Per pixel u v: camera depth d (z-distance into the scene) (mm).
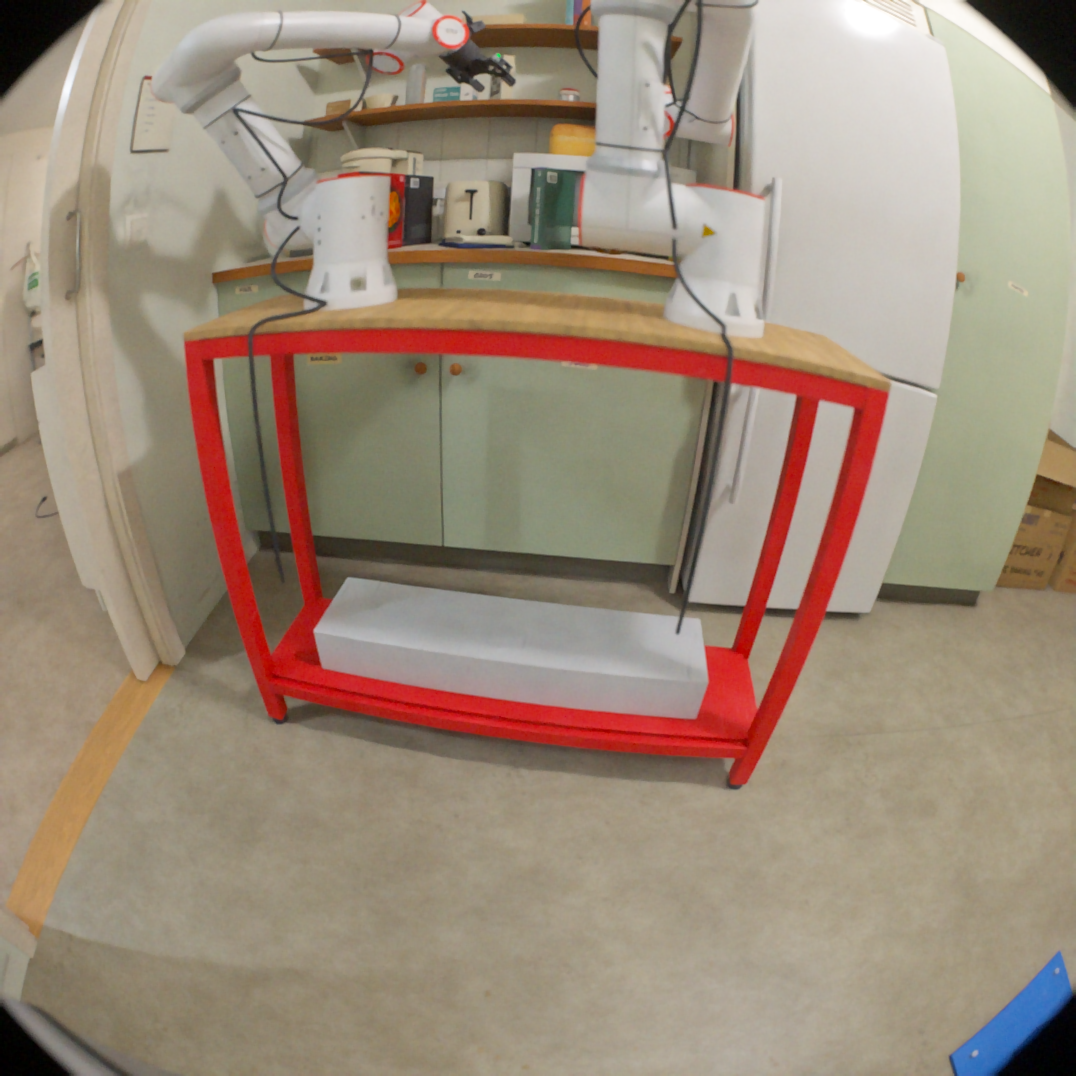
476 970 748
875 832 951
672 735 1040
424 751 1158
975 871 792
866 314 1103
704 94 676
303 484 1183
